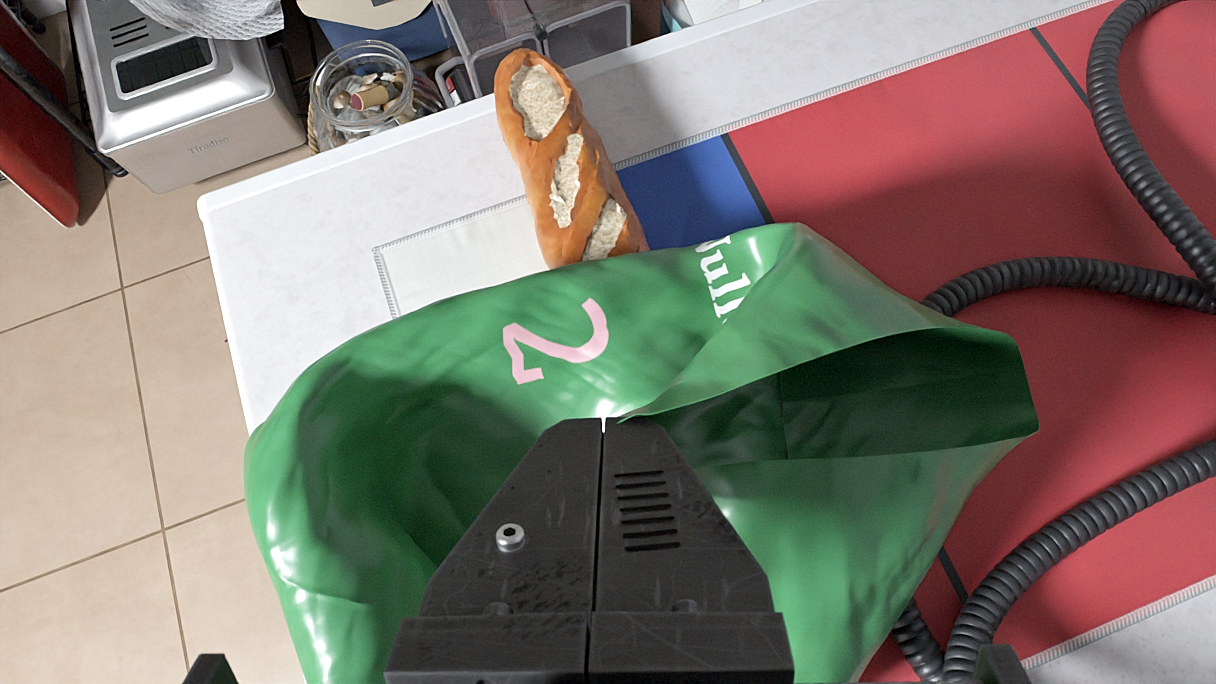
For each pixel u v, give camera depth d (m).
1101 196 0.318
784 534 0.205
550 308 0.265
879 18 0.358
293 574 0.224
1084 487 0.278
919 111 0.337
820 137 0.334
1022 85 0.339
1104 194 0.318
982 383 0.264
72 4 1.032
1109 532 0.272
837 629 0.210
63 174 1.103
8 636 0.944
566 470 0.183
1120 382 0.290
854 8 0.360
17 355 1.077
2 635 0.944
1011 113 0.334
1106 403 0.288
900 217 0.319
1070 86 0.337
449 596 0.151
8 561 0.976
